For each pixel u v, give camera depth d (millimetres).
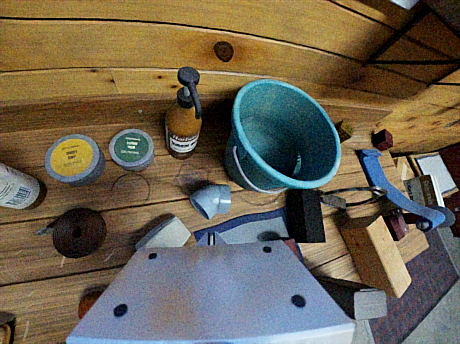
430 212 445
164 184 402
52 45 231
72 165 323
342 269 440
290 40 309
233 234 401
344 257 454
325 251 445
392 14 270
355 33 305
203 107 430
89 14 208
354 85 473
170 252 118
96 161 337
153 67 323
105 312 68
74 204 341
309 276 83
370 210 537
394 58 380
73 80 300
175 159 429
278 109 403
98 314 66
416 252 535
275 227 432
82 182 339
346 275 437
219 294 77
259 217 430
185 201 401
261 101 381
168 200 393
